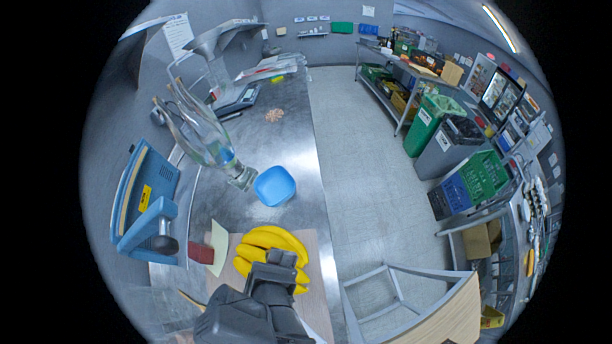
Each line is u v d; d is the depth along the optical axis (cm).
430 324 12.7
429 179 130.0
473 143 67.5
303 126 49.3
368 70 195.2
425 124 104.8
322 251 29.0
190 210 33.4
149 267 14.5
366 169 141.2
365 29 204.3
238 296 7.5
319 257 28.2
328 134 168.1
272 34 203.0
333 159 149.2
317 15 175.6
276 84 71.9
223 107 57.0
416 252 95.4
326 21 192.0
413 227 107.6
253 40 139.8
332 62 298.2
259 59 178.4
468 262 59.9
